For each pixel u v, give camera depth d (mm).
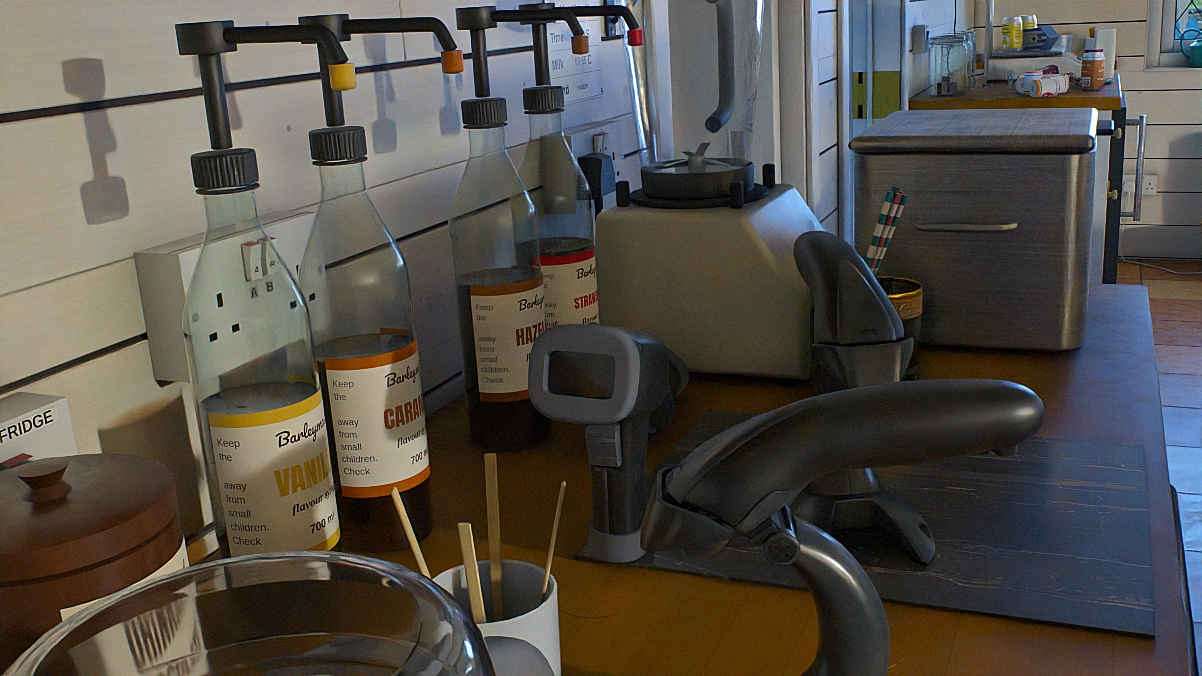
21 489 544
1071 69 3905
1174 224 5188
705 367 1114
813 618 686
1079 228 1089
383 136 993
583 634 684
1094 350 1144
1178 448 3156
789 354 1077
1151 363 1095
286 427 671
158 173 757
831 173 2644
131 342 752
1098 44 3955
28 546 488
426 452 810
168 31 758
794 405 511
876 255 989
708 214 1076
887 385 508
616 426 732
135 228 742
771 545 508
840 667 528
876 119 3507
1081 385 1048
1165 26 5128
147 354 758
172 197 770
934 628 666
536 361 702
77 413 707
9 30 646
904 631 665
